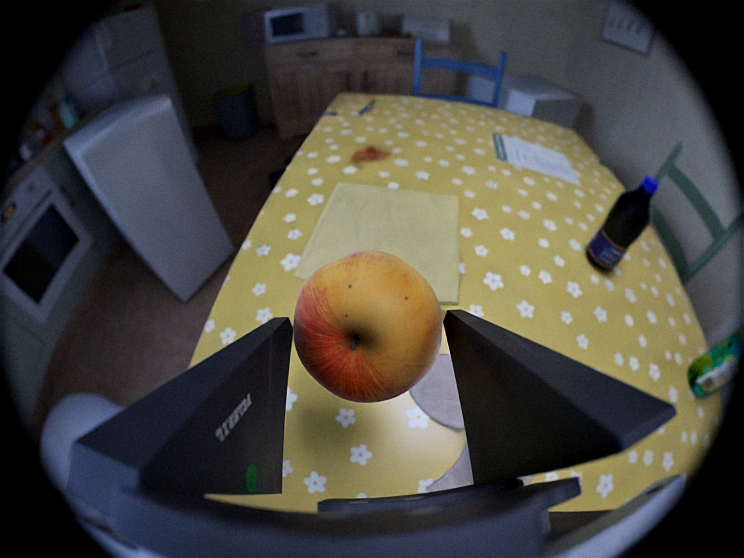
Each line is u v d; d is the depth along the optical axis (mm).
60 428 582
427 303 109
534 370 54
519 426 56
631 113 938
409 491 196
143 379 928
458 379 104
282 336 106
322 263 343
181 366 985
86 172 578
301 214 406
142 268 1314
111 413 719
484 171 486
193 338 1068
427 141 553
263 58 1850
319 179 462
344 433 229
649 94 751
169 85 1371
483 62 1712
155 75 1203
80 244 993
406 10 1465
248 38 1624
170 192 855
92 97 929
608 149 1220
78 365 911
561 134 665
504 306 309
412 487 198
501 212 412
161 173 784
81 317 1079
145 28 919
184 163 859
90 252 1100
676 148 446
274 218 402
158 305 1165
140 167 695
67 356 930
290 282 331
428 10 1440
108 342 1016
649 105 778
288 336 115
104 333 1045
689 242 669
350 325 103
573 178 496
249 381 69
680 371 226
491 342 76
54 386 805
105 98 961
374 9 1484
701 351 235
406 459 214
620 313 294
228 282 332
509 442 60
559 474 188
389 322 98
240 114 2027
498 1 1253
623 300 307
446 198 418
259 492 60
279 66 1597
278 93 1780
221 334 288
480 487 57
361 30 1421
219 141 2260
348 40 1419
